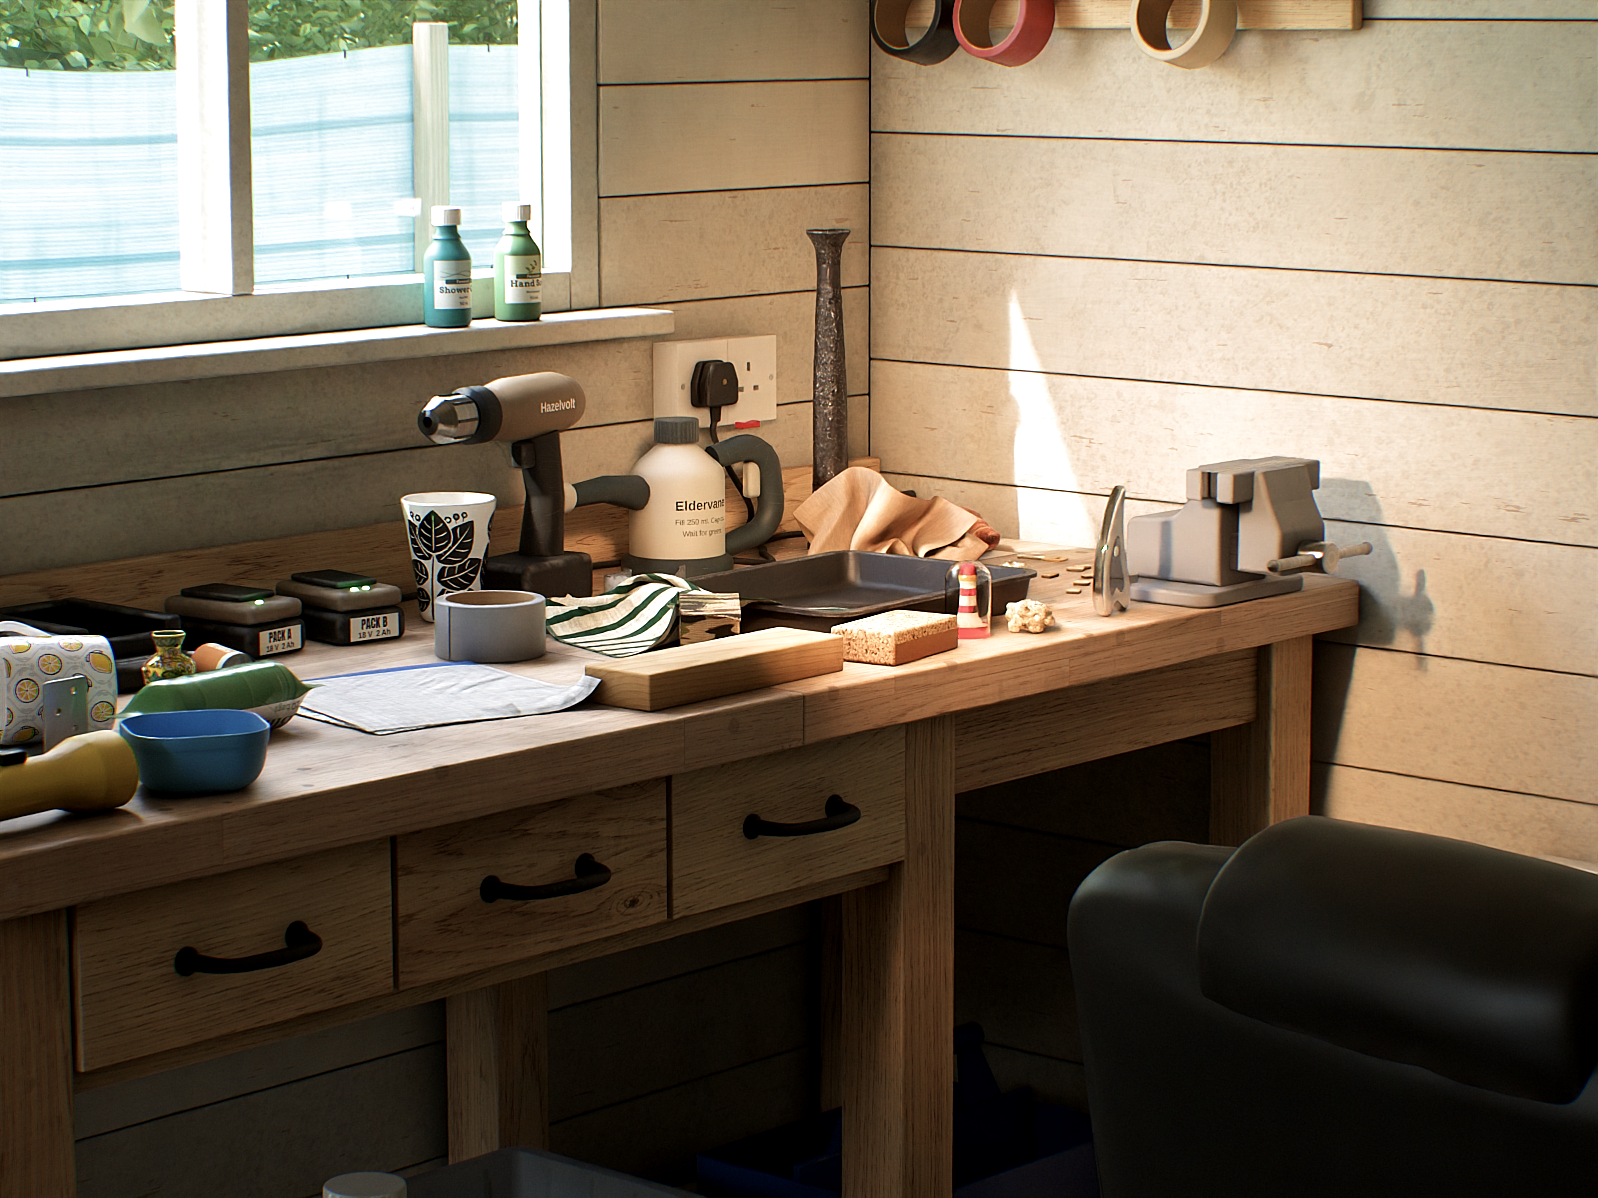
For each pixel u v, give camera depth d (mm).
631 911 2945
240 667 2840
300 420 3420
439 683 3040
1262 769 3600
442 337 3444
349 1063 3545
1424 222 3526
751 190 3838
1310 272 3618
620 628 3295
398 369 3502
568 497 3526
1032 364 3856
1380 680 3618
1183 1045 1770
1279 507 3439
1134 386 3773
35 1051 2529
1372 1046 1656
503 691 3005
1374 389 3584
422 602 3364
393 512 3516
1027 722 3330
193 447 3330
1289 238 3629
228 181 3336
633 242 3717
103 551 3267
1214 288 3694
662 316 3658
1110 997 1817
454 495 3405
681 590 3299
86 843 2499
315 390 3429
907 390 3971
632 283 3722
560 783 2828
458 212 3472
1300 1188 1721
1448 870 1665
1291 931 1693
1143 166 3734
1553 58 3414
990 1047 4000
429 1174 3389
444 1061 3638
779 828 3022
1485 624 3532
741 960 3947
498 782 2780
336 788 2662
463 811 2756
